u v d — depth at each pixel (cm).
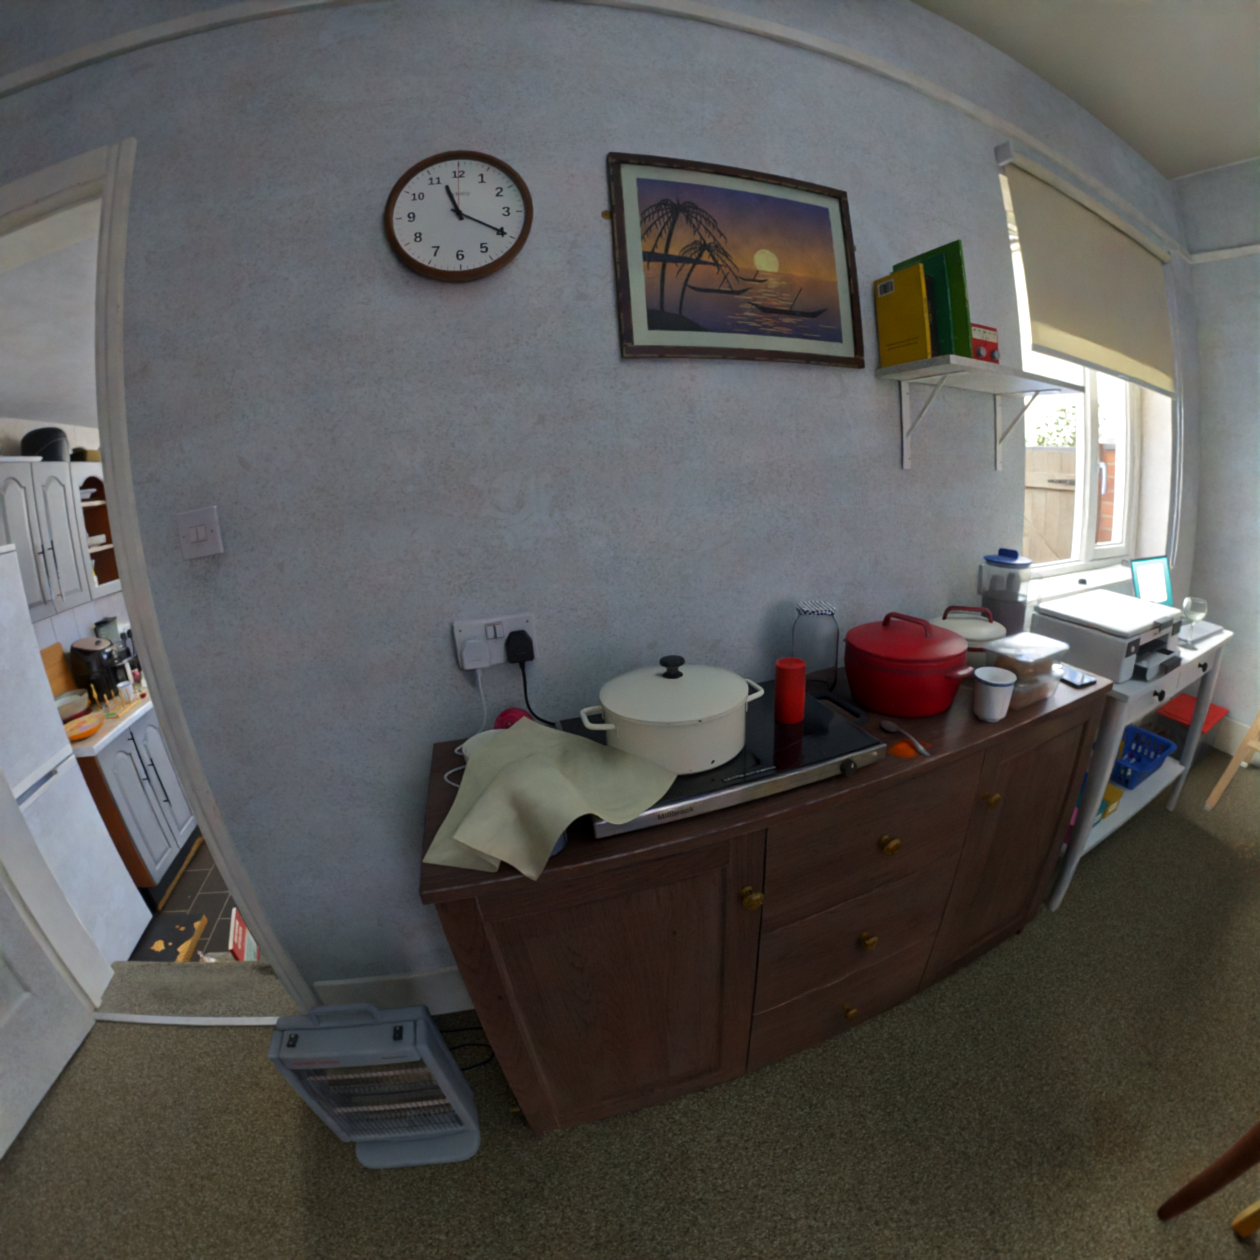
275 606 85.0
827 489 110.8
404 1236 58.1
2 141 38.8
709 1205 67.3
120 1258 34.5
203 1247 43.7
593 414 93.5
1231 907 95.6
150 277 62.3
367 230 73.3
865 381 107.3
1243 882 101.5
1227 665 167.3
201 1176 58.0
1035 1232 45.5
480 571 94.7
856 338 102.3
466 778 77.6
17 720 116.7
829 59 84.2
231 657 84.3
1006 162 100.5
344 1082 73.3
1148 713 191.2
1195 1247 28.8
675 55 76.8
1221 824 128.9
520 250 80.7
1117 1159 51.4
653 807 67.8
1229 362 140.3
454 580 93.7
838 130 90.1
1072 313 120.1
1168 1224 34.9
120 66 44.0
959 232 104.9
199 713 84.3
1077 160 110.7
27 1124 49.7
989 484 125.0
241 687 86.0
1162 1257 30.4
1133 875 124.3
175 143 55.3
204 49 49.7
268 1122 76.1
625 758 75.7
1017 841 97.8
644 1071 81.6
